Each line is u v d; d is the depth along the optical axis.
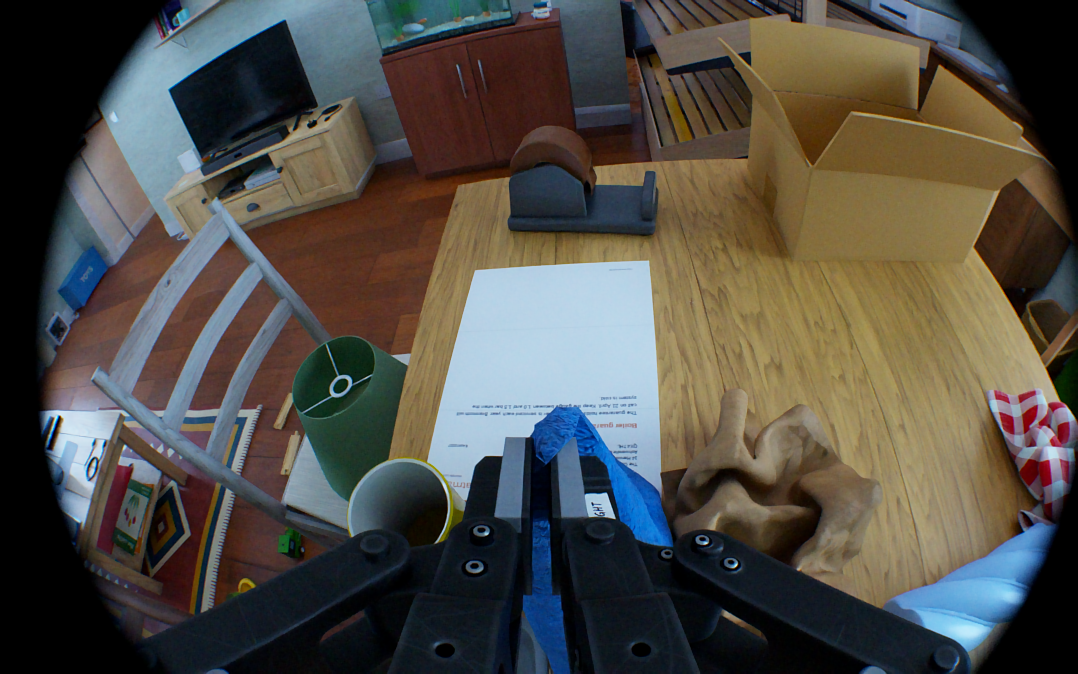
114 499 1.119
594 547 0.075
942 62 1.114
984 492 0.296
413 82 1.774
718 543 0.072
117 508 1.093
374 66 2.010
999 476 0.299
